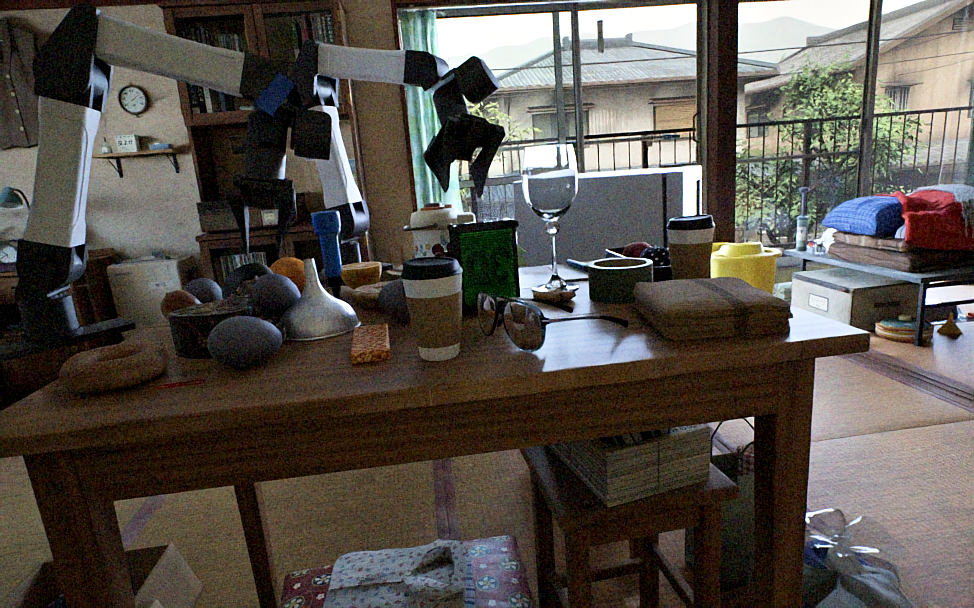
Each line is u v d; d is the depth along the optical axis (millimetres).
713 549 858
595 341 651
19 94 2776
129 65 789
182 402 565
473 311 835
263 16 2630
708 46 3285
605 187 1495
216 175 2994
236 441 580
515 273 836
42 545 1561
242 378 623
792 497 681
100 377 594
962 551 1261
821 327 634
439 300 600
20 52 2739
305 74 1090
